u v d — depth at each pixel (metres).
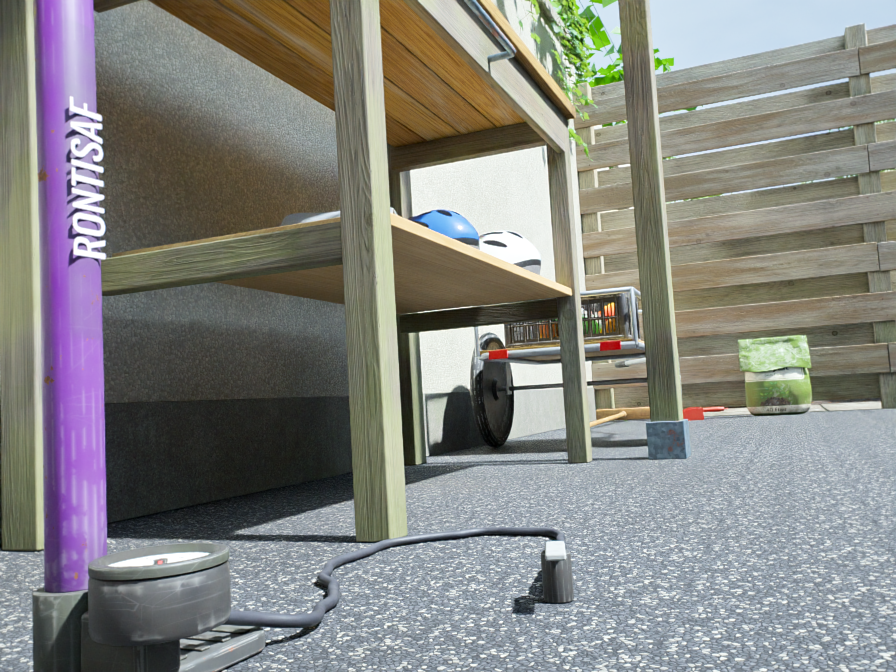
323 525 1.178
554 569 0.659
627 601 0.653
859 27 4.330
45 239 0.498
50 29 0.507
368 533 1.002
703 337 4.641
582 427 1.966
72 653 0.470
